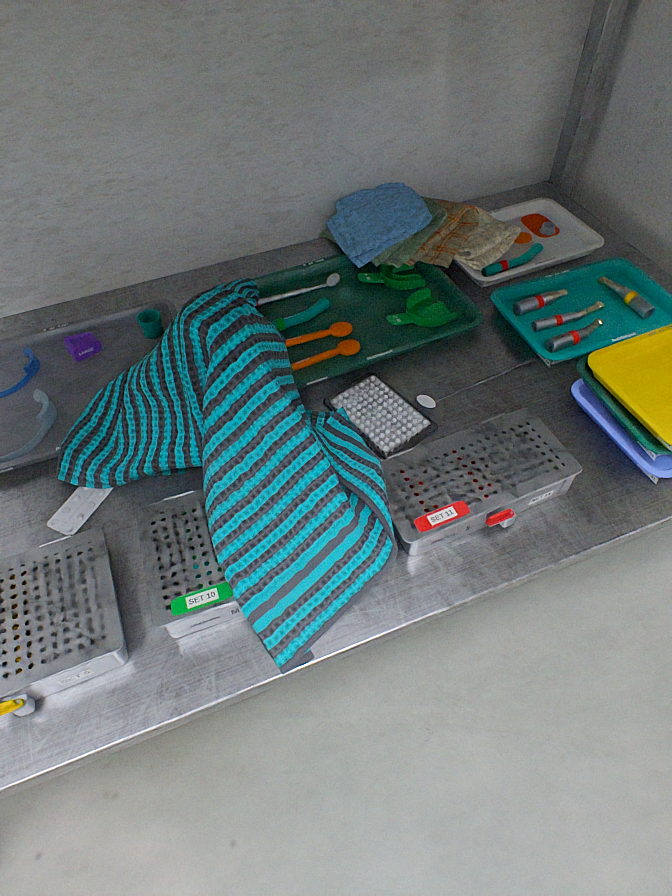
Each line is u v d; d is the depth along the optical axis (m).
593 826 0.678
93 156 0.815
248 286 0.864
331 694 0.779
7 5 0.668
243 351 0.559
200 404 0.608
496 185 1.107
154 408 0.649
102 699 0.534
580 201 1.162
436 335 0.794
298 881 0.656
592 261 0.923
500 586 0.589
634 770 0.712
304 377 0.779
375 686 0.784
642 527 0.624
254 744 0.745
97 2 0.695
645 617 0.829
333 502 0.578
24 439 0.729
